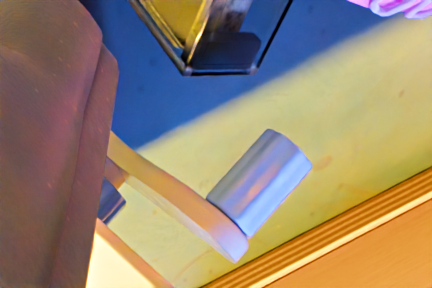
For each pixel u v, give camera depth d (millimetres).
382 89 292
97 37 64
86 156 50
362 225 345
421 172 357
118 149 180
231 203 156
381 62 279
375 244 344
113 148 180
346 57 266
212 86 244
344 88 280
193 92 242
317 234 346
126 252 142
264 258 343
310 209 335
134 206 272
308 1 237
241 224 156
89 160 50
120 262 141
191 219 155
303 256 341
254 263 342
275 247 346
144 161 174
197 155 267
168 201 160
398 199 350
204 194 287
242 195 156
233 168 160
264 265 341
